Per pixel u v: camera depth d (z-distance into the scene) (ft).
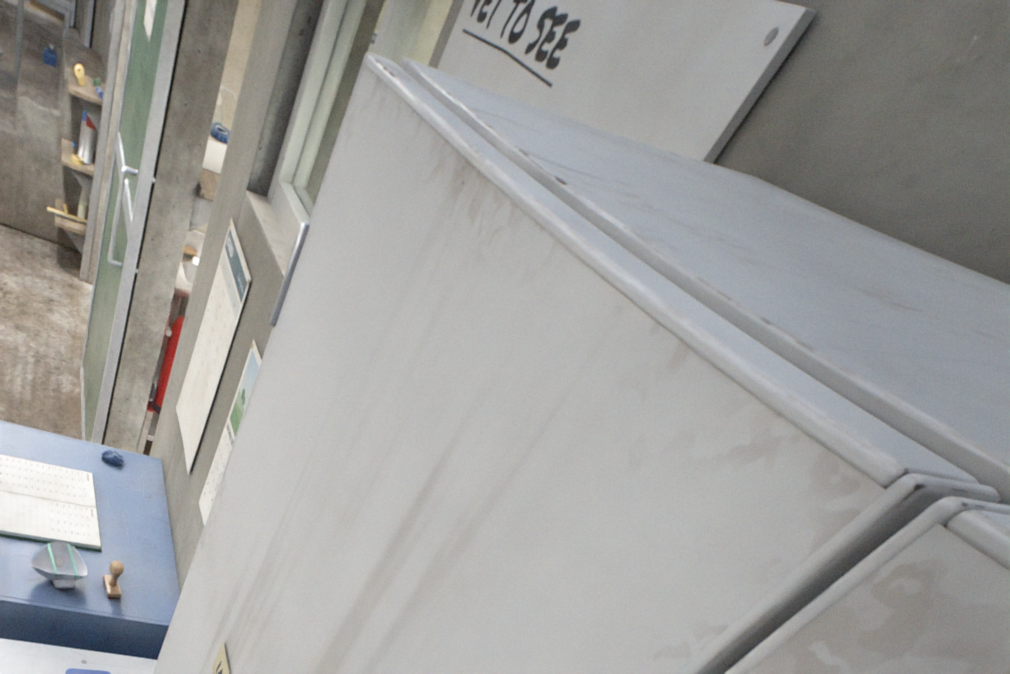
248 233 5.058
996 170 1.281
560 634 0.726
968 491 0.499
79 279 17.214
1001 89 1.302
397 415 1.086
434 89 1.269
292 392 1.503
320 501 1.299
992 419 0.590
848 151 1.479
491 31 2.570
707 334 0.639
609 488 0.700
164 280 9.875
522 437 0.822
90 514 5.885
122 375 10.633
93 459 6.545
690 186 1.234
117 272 10.302
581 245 0.787
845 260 1.044
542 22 2.325
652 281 0.726
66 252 18.062
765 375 0.589
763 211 1.229
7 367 13.476
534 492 0.790
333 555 1.220
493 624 0.818
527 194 0.887
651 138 1.854
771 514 0.564
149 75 9.130
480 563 0.854
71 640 5.291
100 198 16.208
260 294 4.634
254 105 5.303
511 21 2.474
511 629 0.790
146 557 5.791
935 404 0.586
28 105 16.505
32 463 6.127
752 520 0.576
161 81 8.333
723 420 0.610
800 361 0.637
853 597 0.510
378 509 1.097
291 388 1.511
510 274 0.888
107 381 10.333
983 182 1.292
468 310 0.958
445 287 1.017
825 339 0.666
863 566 0.507
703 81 1.754
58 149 17.013
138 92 9.972
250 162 5.225
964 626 0.462
